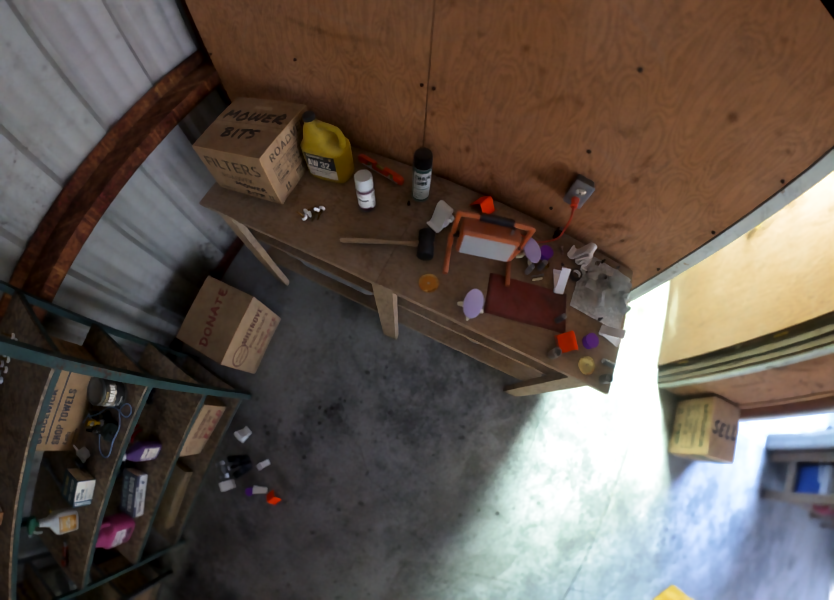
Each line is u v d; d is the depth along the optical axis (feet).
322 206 3.601
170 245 4.951
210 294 5.048
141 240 4.338
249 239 4.675
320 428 5.725
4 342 1.188
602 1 1.286
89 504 2.442
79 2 1.322
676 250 2.849
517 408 5.907
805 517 4.333
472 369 6.134
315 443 5.634
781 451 5.169
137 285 4.520
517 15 1.697
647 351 6.285
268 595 4.579
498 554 5.005
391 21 2.148
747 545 4.474
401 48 2.396
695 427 4.968
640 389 6.015
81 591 1.972
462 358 6.197
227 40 2.819
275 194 3.482
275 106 3.158
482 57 2.180
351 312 6.438
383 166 3.896
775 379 3.242
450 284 3.403
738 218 1.994
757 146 1.371
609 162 2.486
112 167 2.869
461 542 5.095
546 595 4.664
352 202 3.709
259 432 5.648
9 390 1.586
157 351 4.441
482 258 3.509
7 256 2.005
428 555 5.009
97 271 3.585
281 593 4.619
